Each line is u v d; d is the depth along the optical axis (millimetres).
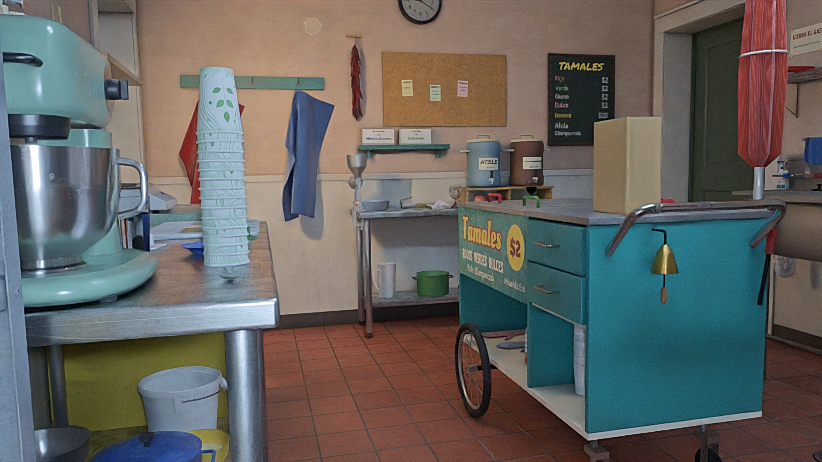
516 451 2240
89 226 754
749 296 1822
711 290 1787
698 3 4079
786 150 3469
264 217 4015
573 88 4459
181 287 840
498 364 2378
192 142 3785
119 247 976
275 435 2421
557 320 2109
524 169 4164
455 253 4361
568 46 4426
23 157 687
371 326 3850
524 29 4333
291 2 3933
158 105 3798
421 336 3852
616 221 1685
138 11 3722
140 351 2048
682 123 4554
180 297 770
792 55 3401
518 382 2195
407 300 3911
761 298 1804
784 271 3280
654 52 4577
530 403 2702
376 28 4080
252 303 750
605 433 1744
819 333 3313
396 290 4280
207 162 1015
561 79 4430
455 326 4087
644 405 1767
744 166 4115
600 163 1867
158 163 3828
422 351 3526
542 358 2108
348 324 4201
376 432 2430
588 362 1710
